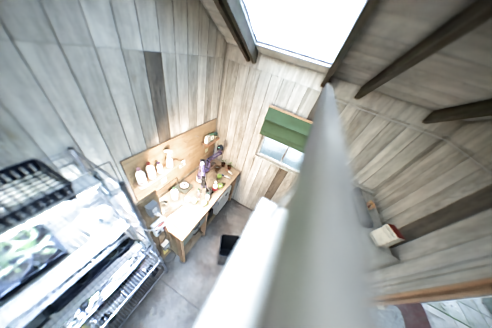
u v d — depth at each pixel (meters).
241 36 1.175
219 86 1.859
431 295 0.875
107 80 0.851
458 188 0.993
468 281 0.757
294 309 0.083
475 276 0.742
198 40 1.274
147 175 1.388
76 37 0.674
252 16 1.105
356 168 1.708
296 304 0.084
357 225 0.121
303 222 0.138
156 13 0.911
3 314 0.713
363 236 0.114
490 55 0.638
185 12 1.060
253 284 0.390
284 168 2.163
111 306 1.633
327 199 0.136
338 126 0.326
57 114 0.743
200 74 1.478
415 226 1.134
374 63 0.986
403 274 1.050
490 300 2.648
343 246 0.103
